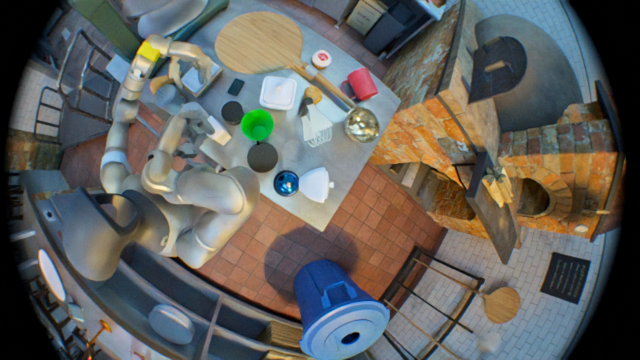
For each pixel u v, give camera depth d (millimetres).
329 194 594
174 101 392
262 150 451
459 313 1006
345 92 600
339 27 1519
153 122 1143
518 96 455
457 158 785
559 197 335
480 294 941
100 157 967
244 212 247
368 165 1632
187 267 1241
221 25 476
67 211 80
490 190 530
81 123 666
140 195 261
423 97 664
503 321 623
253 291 1397
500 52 387
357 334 1039
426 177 1757
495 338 582
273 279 1441
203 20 426
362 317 837
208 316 1060
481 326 790
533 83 356
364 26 1463
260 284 1413
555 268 442
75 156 826
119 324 326
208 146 497
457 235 1666
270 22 516
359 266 1643
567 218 316
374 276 1696
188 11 371
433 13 772
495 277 977
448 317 1047
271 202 1428
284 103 472
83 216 95
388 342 1452
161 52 254
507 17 369
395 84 1120
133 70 231
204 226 256
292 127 559
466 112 515
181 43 275
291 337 1157
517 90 449
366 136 582
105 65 868
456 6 817
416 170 1652
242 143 523
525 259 780
